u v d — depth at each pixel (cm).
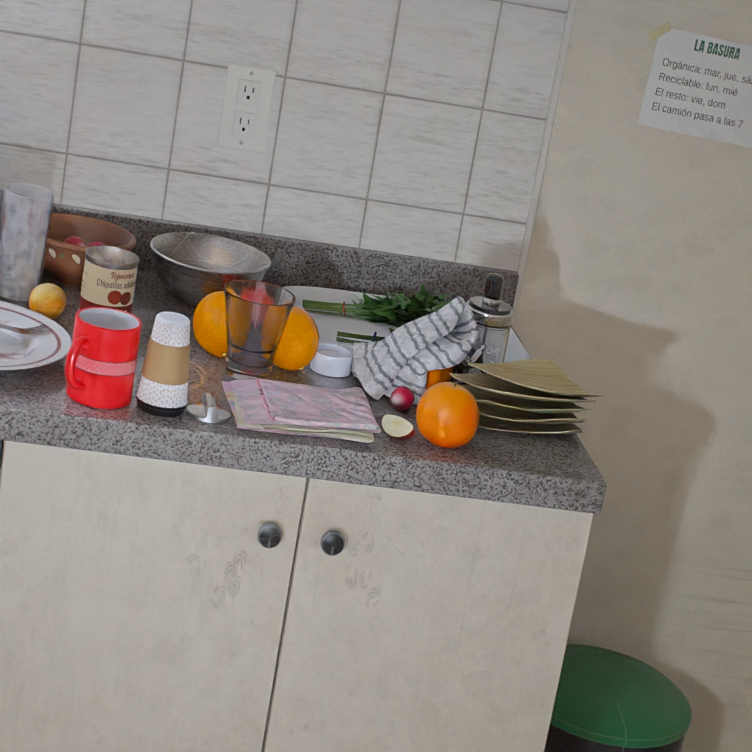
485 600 257.4
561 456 258.2
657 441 320.4
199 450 243.1
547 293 309.9
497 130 300.3
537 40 297.0
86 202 294.6
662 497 323.6
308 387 260.0
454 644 258.7
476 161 301.3
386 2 291.9
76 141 291.6
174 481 246.2
